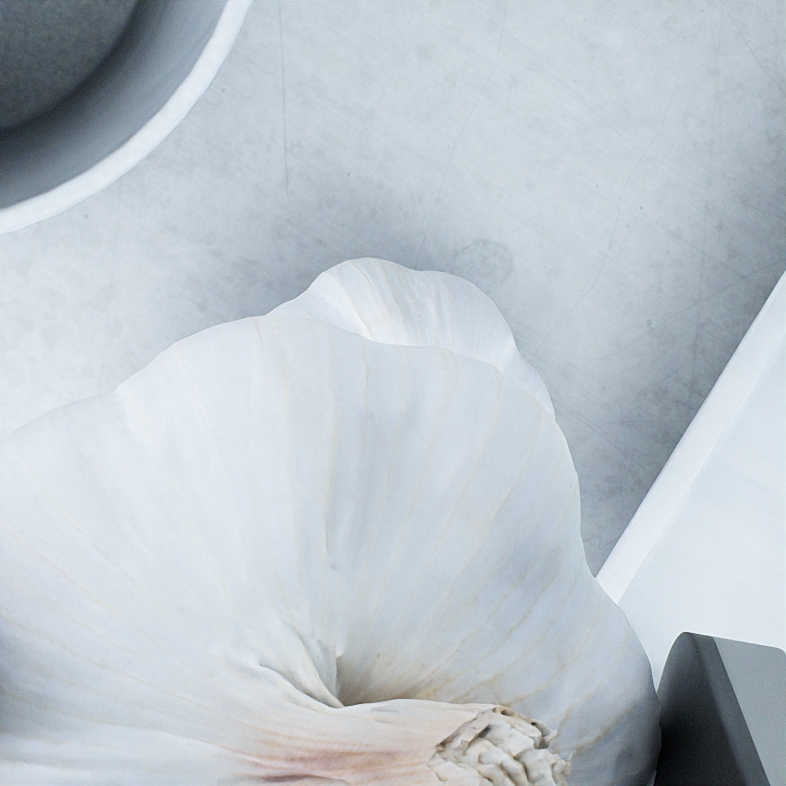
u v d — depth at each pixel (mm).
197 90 238
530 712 138
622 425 357
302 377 140
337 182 343
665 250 354
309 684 130
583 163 349
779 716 144
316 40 339
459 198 347
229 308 343
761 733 141
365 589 134
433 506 139
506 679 138
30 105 329
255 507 134
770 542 362
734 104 352
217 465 136
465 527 139
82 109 300
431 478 140
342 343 145
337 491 136
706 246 355
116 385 342
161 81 254
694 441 338
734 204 354
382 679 133
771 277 357
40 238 336
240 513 135
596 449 357
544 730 129
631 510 359
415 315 314
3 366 338
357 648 133
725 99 352
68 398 341
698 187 353
